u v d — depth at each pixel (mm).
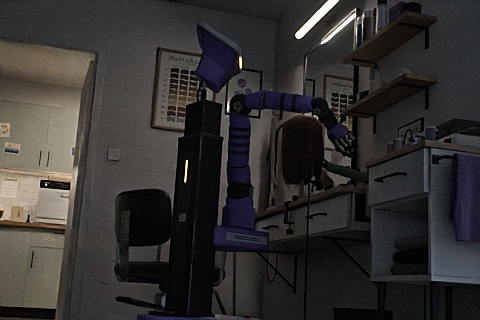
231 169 2699
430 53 2814
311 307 3771
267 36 5061
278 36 5018
